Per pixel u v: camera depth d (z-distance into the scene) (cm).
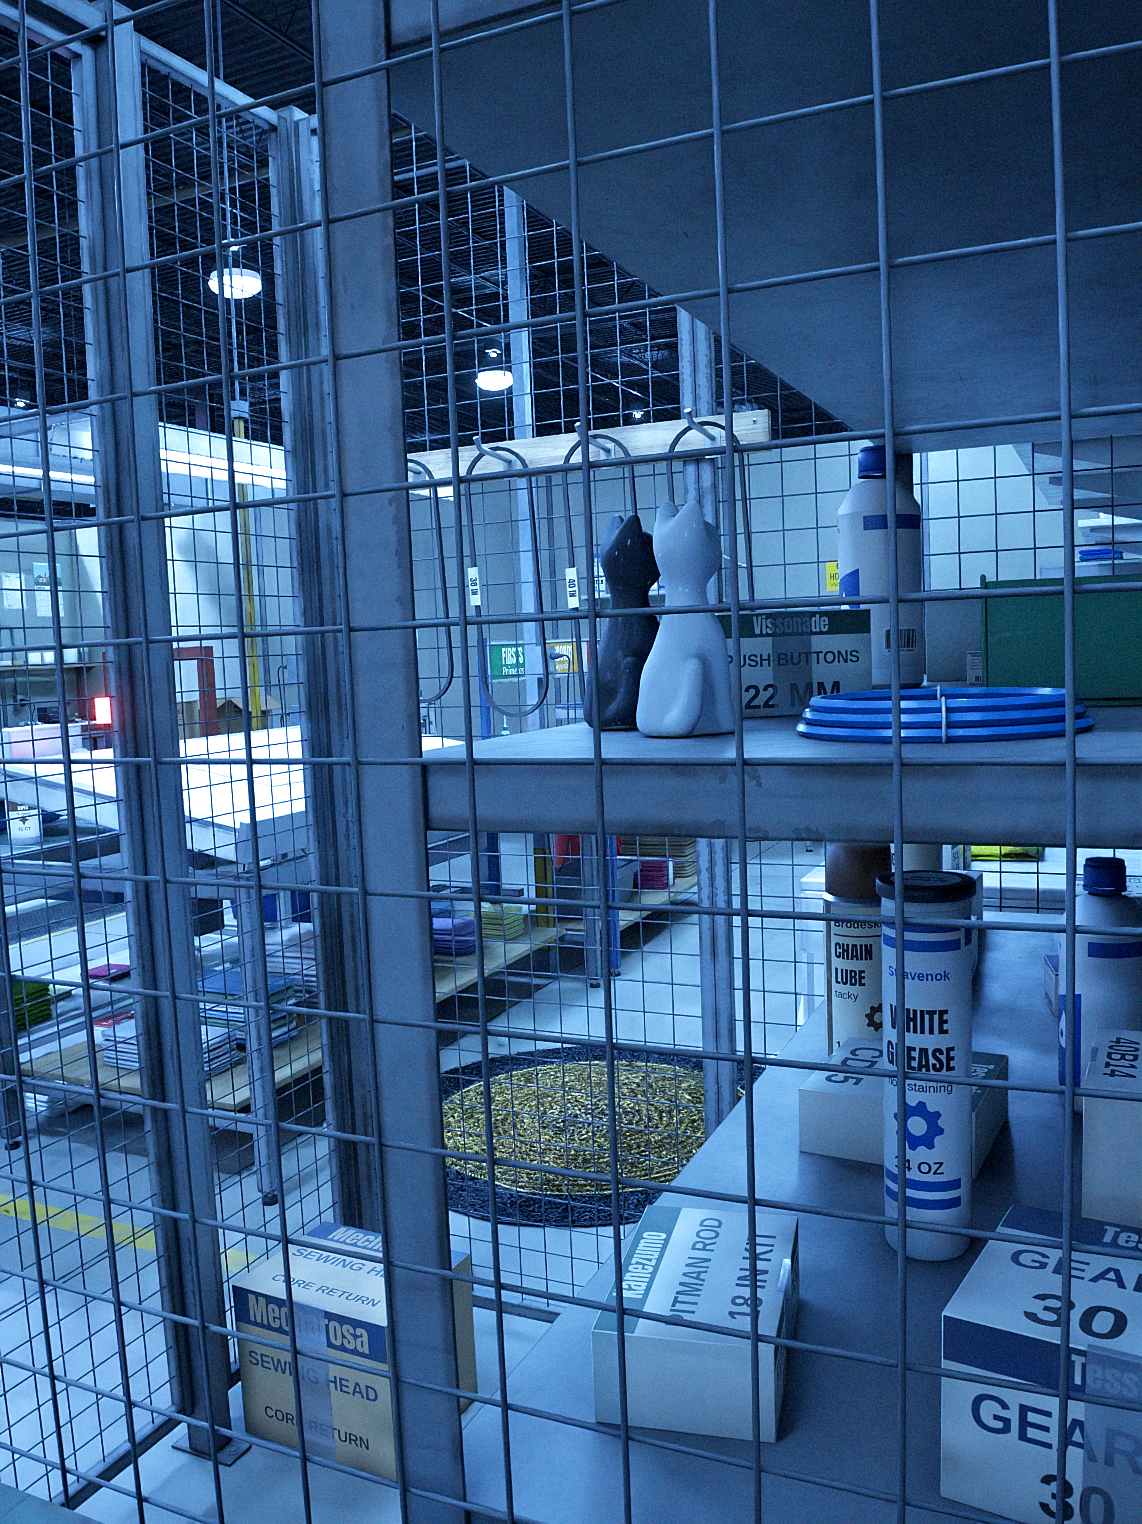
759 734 57.0
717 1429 57.8
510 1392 62.3
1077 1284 53.4
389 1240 53.7
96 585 988.8
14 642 942.0
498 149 58.6
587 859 441.3
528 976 465.7
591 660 41.0
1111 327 97.8
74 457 290.8
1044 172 63.8
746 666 69.0
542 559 816.0
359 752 51.6
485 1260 247.5
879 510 98.3
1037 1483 50.1
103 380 169.8
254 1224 267.2
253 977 270.6
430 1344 53.3
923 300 88.4
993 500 691.5
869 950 105.4
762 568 753.1
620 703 62.6
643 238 72.7
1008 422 34.9
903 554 98.7
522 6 45.5
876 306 89.7
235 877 269.8
